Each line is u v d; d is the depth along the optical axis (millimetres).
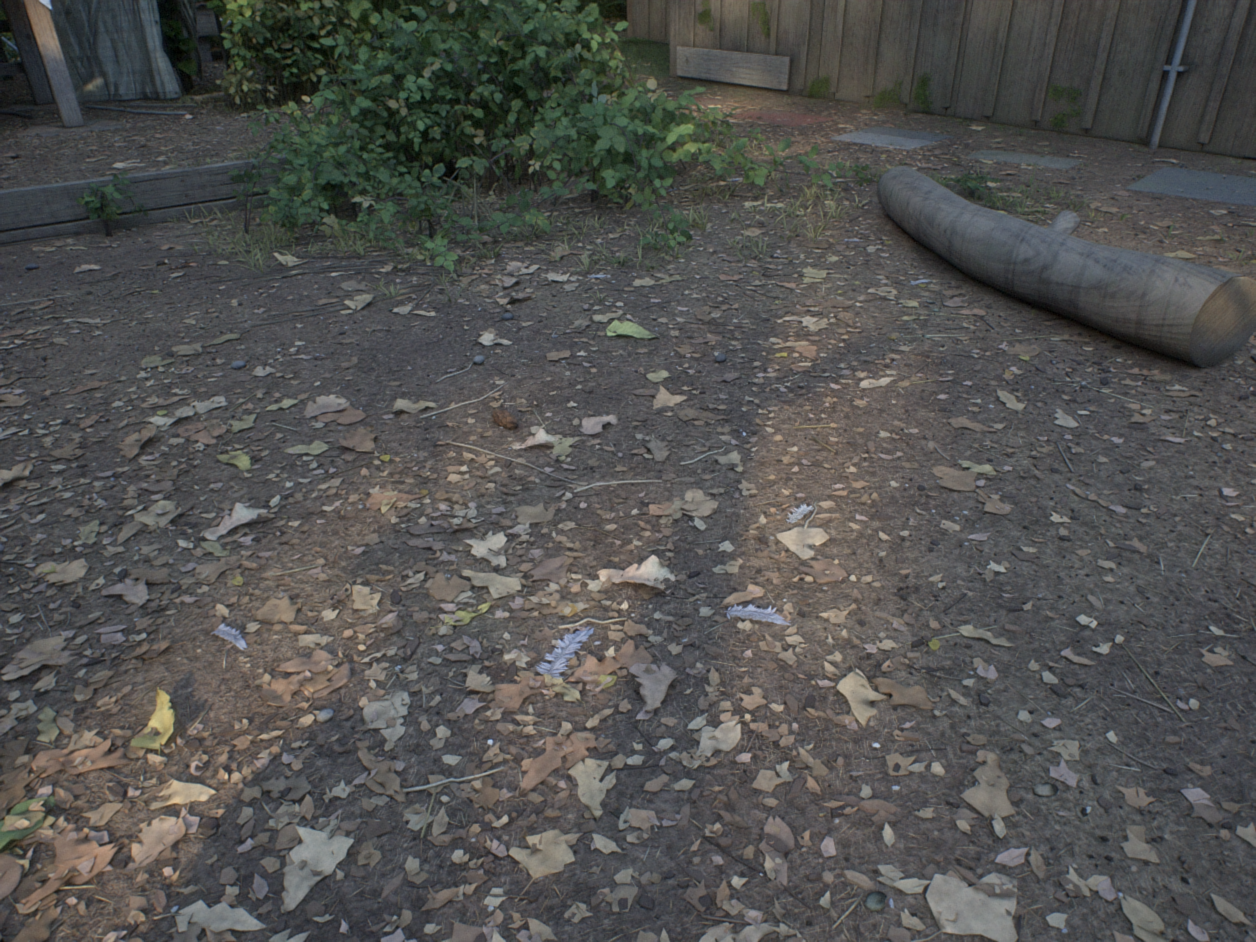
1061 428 1593
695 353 1960
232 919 798
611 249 2657
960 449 1536
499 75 3685
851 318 2113
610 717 1008
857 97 4770
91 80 5399
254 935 790
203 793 929
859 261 2507
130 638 1153
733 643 1112
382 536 1353
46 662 1112
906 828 871
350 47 5346
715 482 1464
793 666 1070
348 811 905
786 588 1207
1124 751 944
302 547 1333
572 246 2699
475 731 996
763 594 1197
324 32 4961
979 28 4121
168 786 934
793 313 2158
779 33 5053
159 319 2218
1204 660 1062
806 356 1926
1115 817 876
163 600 1224
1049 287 2015
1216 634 1101
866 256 2551
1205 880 816
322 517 1406
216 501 1461
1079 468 1466
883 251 2584
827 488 1435
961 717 995
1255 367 1798
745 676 1057
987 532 1310
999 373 1814
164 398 1817
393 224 3380
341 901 817
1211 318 1742
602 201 3357
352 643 1135
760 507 1387
